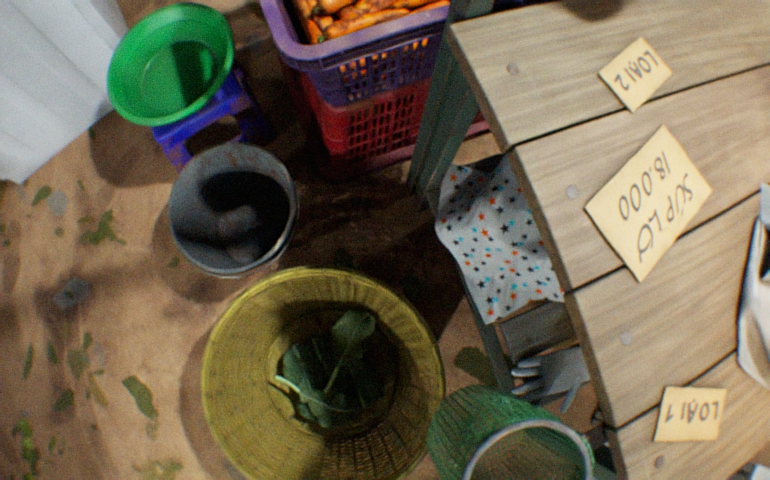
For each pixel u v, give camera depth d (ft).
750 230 1.486
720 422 1.358
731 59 1.623
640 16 1.639
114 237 4.112
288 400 3.873
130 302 4.011
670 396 1.368
